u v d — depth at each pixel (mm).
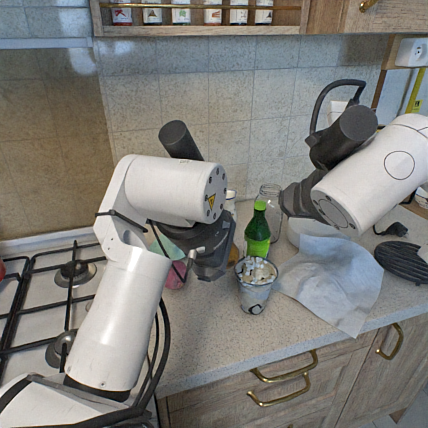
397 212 1067
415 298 715
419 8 640
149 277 288
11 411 235
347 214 267
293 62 952
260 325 653
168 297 727
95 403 256
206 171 289
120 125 887
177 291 744
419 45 773
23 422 229
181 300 718
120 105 860
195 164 302
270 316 674
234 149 1041
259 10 747
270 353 599
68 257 931
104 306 277
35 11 703
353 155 290
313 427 1001
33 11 702
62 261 915
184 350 602
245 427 836
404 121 279
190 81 886
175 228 366
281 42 910
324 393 895
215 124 975
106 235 304
